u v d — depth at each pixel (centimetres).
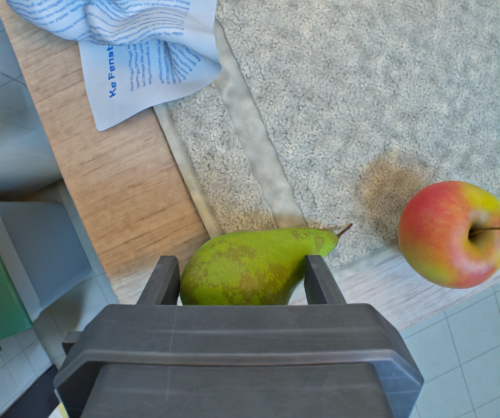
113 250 21.1
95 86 20.0
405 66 20.3
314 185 20.7
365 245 21.1
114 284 21.3
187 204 21.0
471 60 20.4
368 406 7.9
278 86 20.2
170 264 16.5
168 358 9.2
